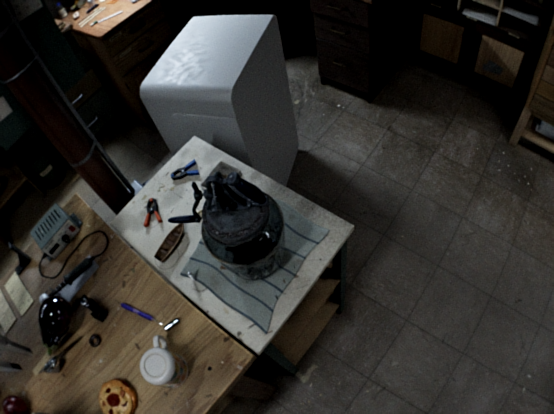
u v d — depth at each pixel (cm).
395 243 169.2
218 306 85.0
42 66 74.9
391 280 159.7
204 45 129.9
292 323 111.4
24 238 204.6
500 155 186.4
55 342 77.5
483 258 156.9
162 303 85.1
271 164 164.4
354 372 140.0
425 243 166.5
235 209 70.6
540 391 116.5
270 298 84.3
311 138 212.0
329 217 93.9
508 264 152.5
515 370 125.2
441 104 213.2
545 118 159.0
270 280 86.8
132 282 89.3
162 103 123.7
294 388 139.9
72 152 91.3
